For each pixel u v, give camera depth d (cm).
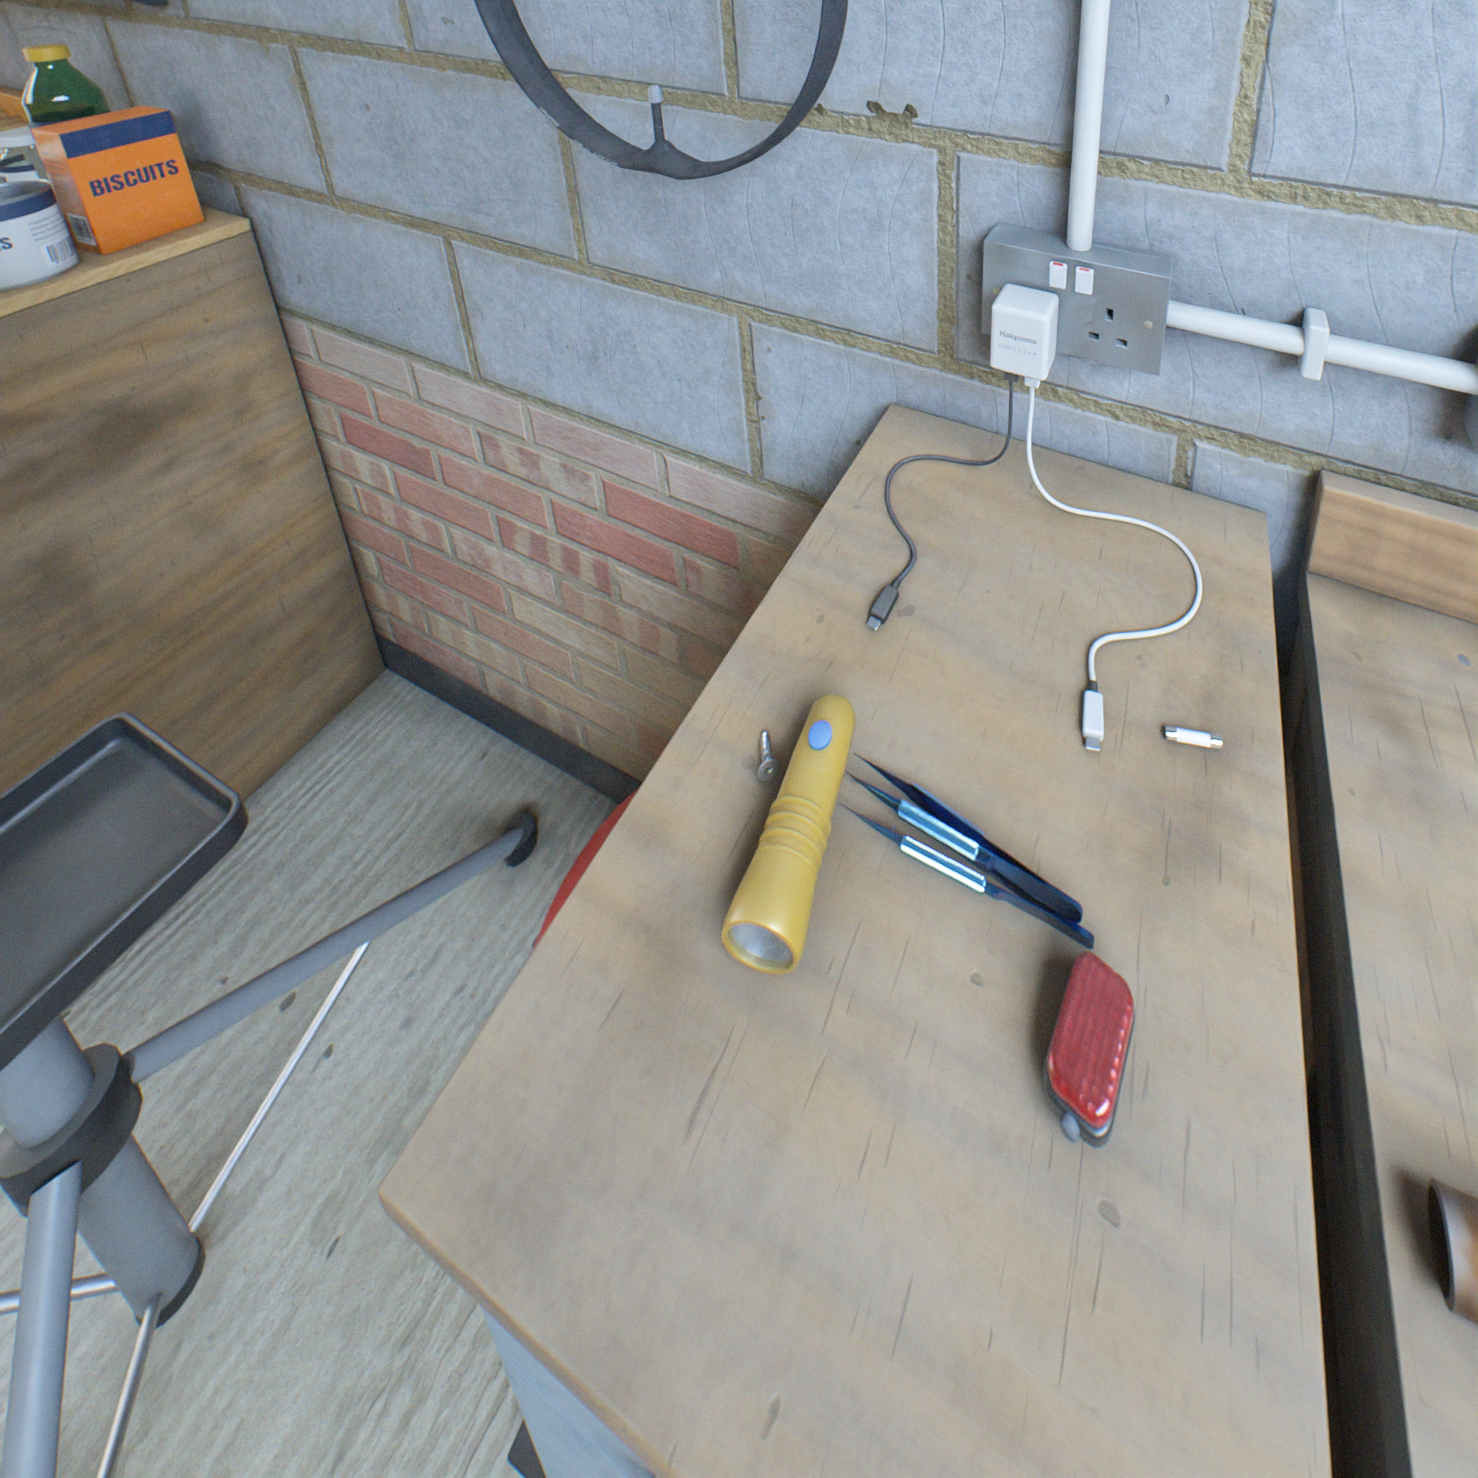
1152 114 50.3
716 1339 23.2
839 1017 29.8
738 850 34.9
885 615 45.6
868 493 55.5
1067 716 40.9
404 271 89.0
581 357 80.9
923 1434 21.8
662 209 70.0
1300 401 52.1
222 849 49.6
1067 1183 26.1
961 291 60.1
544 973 30.8
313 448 108.8
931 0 53.9
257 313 100.3
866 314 64.4
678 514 82.4
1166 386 55.6
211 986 88.1
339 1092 80.7
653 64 65.4
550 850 101.2
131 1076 62.0
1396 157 45.5
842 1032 29.4
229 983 88.3
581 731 104.9
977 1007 30.2
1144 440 57.6
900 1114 27.5
